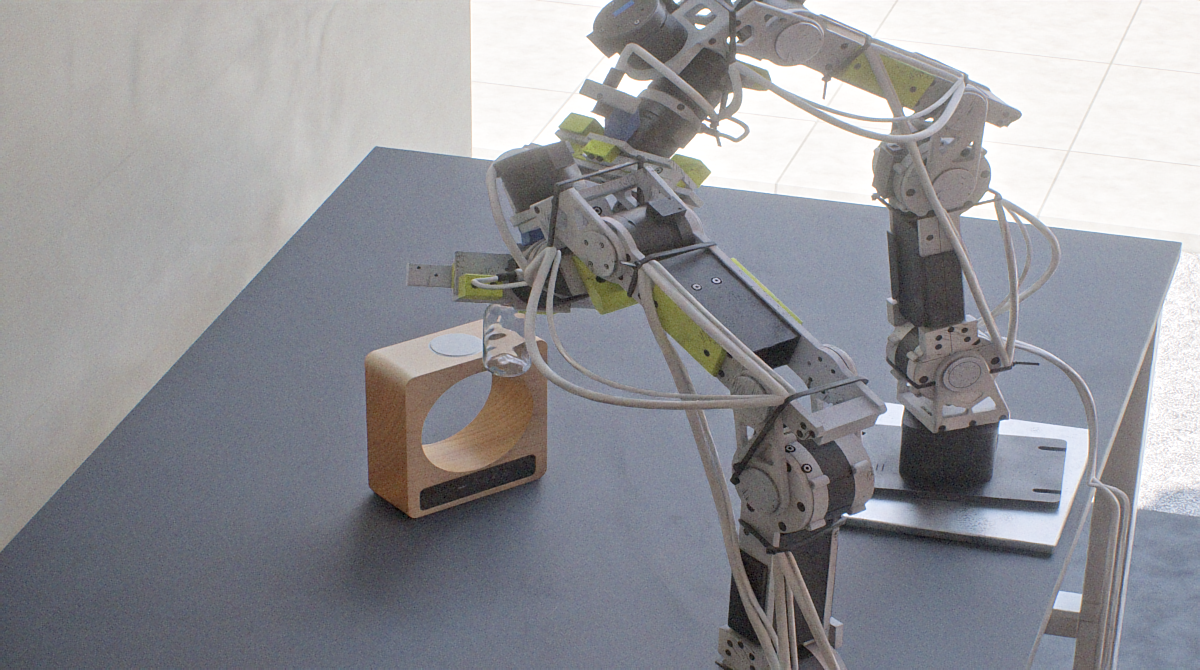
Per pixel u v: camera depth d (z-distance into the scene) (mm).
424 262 3577
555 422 3265
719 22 2768
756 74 2765
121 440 3218
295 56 3778
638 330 3443
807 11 2789
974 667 2887
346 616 2943
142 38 3350
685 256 2495
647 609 2962
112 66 3292
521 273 2618
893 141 2757
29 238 3180
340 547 3048
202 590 2977
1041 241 3649
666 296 2460
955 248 2972
